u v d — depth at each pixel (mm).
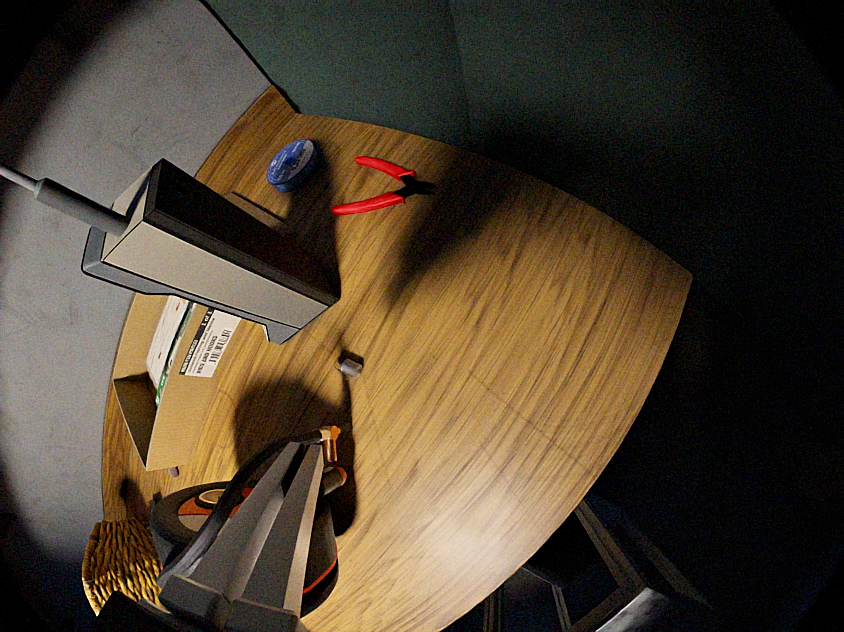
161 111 205
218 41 193
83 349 248
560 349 238
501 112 786
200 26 151
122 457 371
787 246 313
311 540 166
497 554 216
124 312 314
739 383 749
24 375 125
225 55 221
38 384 157
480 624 846
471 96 783
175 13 102
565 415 227
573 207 255
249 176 391
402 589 227
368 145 332
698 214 568
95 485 295
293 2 226
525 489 223
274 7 213
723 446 726
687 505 730
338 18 310
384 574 235
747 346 741
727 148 318
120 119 155
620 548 329
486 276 265
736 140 277
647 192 676
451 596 215
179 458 304
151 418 329
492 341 254
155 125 211
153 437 248
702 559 609
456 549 226
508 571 209
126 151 195
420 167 305
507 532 218
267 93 326
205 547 91
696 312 872
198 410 312
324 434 216
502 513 224
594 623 225
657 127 450
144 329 345
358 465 263
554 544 674
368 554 244
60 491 185
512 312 254
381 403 269
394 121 639
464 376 255
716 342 821
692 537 673
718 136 317
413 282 282
